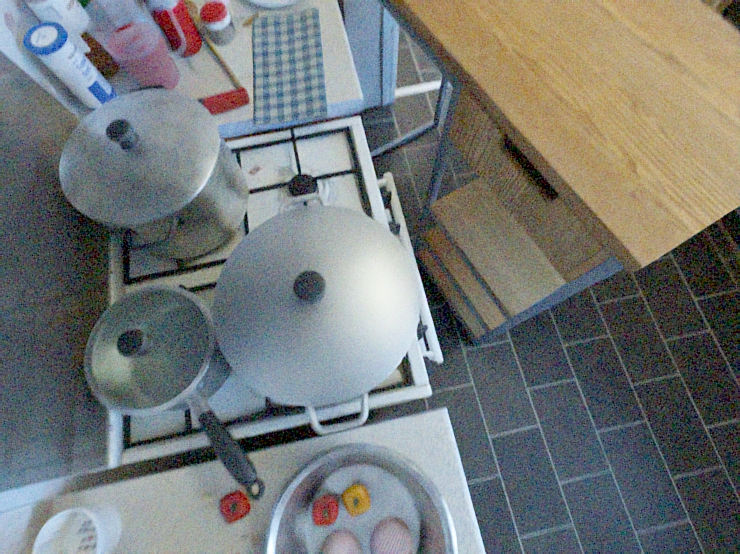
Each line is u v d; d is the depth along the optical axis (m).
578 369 1.459
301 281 0.417
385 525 0.514
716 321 1.502
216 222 0.618
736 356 1.456
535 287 1.080
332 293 0.439
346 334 0.429
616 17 0.724
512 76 0.685
